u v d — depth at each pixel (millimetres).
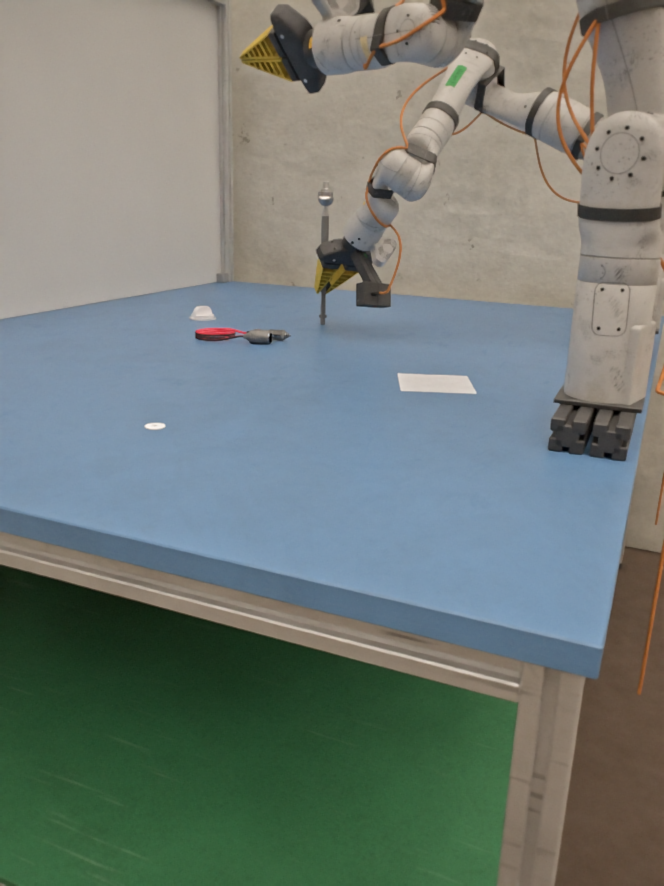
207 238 2364
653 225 880
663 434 2205
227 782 1041
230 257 2444
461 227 2275
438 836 964
